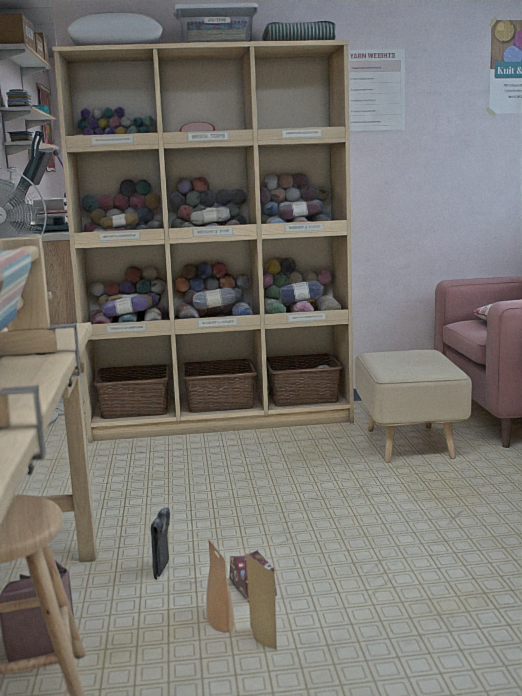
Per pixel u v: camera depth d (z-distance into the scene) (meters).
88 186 3.506
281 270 3.639
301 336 3.772
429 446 3.214
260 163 3.576
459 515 2.573
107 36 3.122
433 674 1.772
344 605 2.070
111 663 1.858
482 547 2.352
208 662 1.849
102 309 3.369
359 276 3.752
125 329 3.326
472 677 1.755
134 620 2.037
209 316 3.643
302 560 2.319
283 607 2.072
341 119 3.323
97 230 3.289
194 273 3.576
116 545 2.457
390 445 3.044
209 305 3.437
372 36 3.524
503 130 3.687
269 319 3.394
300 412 3.521
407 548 2.365
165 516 2.270
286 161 3.588
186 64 3.446
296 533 2.493
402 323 3.828
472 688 1.718
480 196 3.741
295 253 3.683
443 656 1.836
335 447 3.246
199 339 3.715
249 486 2.879
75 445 2.277
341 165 3.381
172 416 3.448
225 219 3.356
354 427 3.485
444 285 3.620
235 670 1.816
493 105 3.654
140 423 3.423
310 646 1.897
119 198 3.462
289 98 3.531
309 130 3.243
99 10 3.364
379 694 1.712
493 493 2.732
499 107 3.660
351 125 3.592
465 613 2.009
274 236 3.321
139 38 3.145
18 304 1.802
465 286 3.613
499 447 3.170
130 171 3.514
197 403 3.476
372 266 3.750
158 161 3.520
